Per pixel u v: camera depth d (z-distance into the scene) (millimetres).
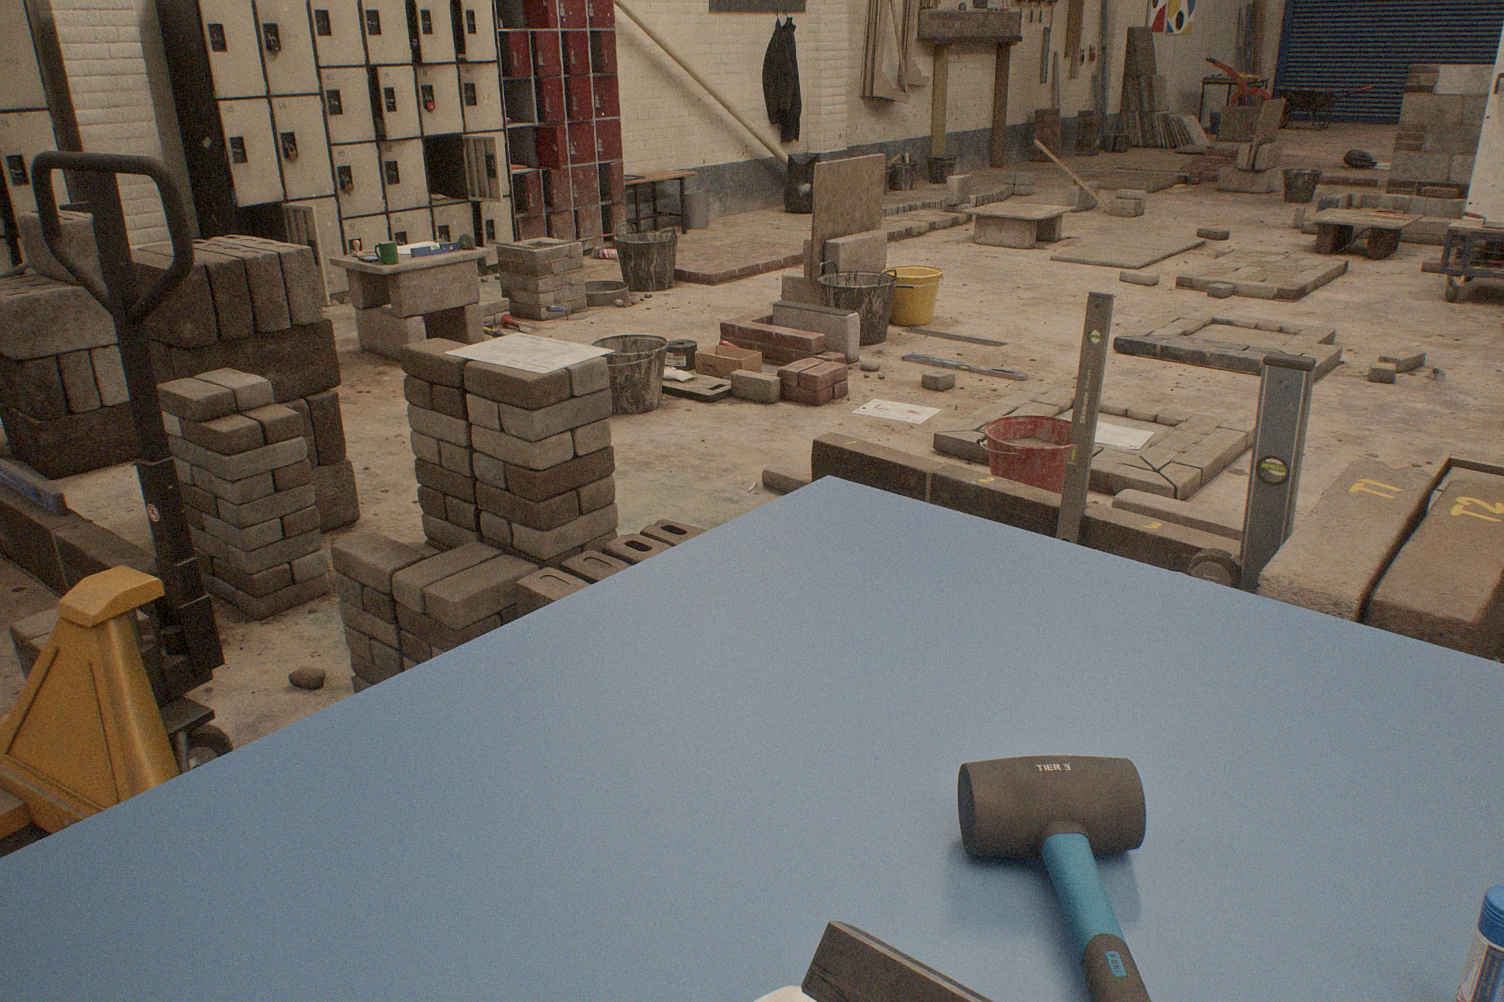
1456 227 6022
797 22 9666
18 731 2118
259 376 2970
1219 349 5026
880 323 5446
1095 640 1047
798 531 1289
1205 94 17228
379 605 2373
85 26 5426
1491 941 597
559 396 2262
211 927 722
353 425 4447
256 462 2829
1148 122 14603
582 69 7444
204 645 2199
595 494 2407
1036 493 3085
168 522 2109
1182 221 8919
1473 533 1270
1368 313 5946
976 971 679
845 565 1204
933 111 11559
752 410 4546
